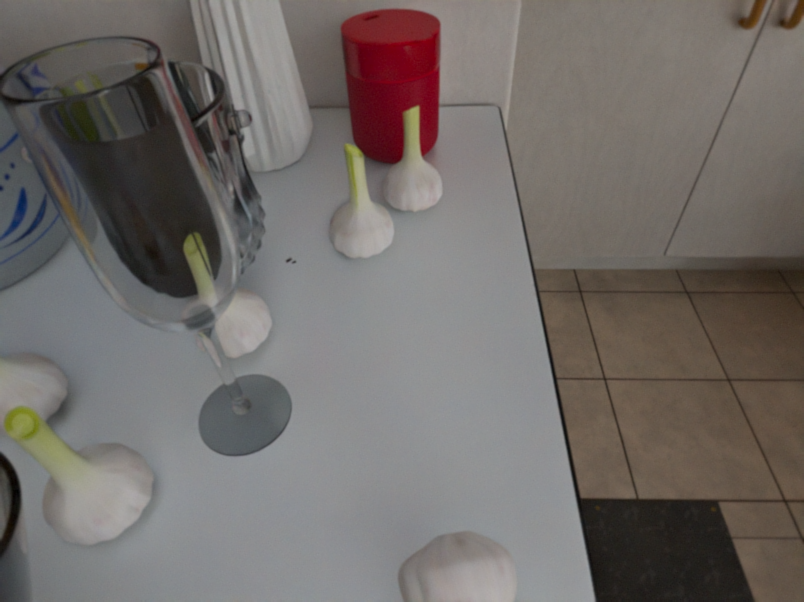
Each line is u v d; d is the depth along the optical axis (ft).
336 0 1.744
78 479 0.797
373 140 1.604
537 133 3.647
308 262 1.373
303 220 1.501
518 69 3.327
